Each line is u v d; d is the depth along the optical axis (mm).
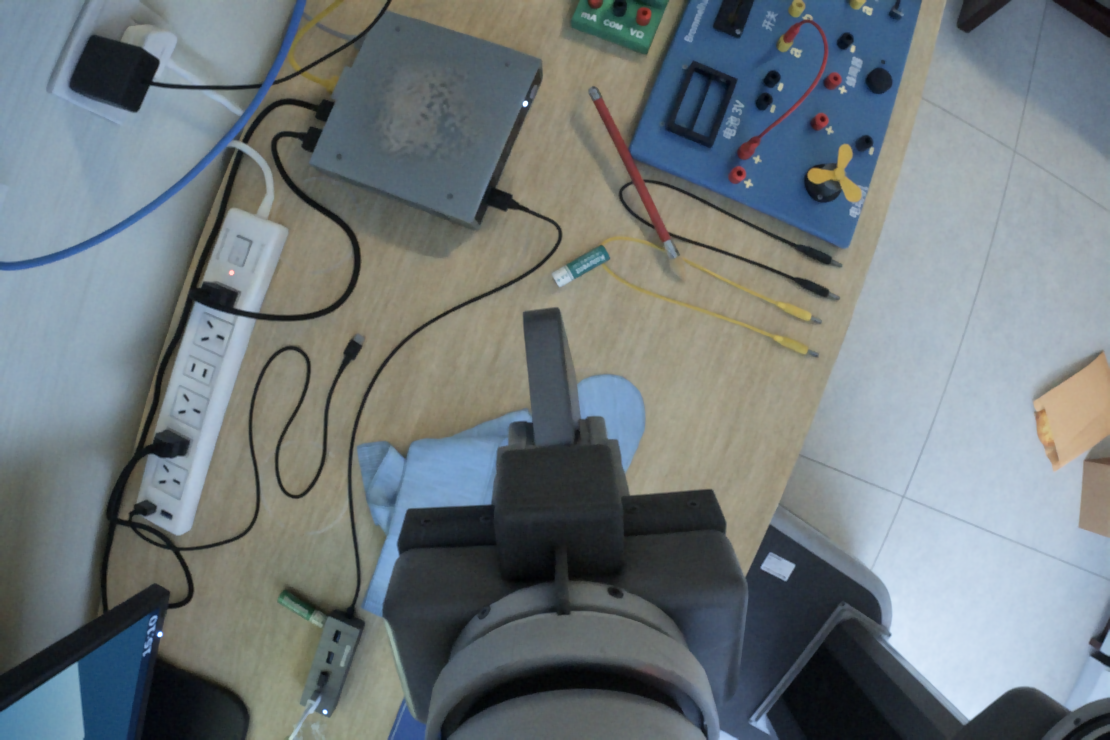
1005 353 1329
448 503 605
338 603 618
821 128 572
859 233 597
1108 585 1342
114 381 580
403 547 199
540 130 599
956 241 1323
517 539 173
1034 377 1329
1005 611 1349
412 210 603
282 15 608
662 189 599
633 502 211
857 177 579
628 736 119
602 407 604
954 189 1319
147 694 519
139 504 570
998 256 1322
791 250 599
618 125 598
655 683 150
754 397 604
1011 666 1353
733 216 596
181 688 612
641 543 190
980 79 1307
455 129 550
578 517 171
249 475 615
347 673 615
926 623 1353
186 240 621
